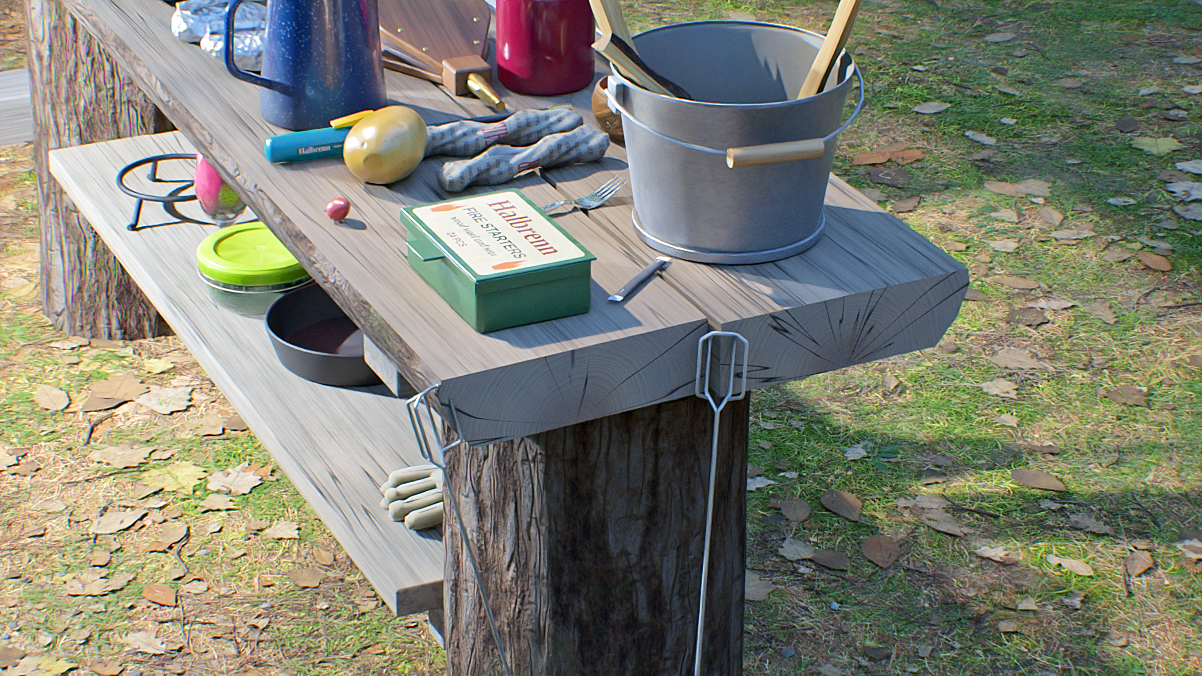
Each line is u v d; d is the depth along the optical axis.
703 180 2.673
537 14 3.066
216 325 3.630
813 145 2.642
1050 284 4.546
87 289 4.308
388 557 3.110
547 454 2.737
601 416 2.597
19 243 4.658
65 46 4.146
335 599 3.662
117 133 4.200
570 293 2.600
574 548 2.778
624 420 2.716
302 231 2.781
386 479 3.268
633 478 2.749
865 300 2.671
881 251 2.749
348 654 3.544
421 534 3.156
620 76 2.683
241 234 3.710
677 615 2.835
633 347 2.584
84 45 4.143
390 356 2.619
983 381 4.237
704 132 2.643
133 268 3.821
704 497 2.797
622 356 2.582
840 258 2.733
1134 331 4.396
